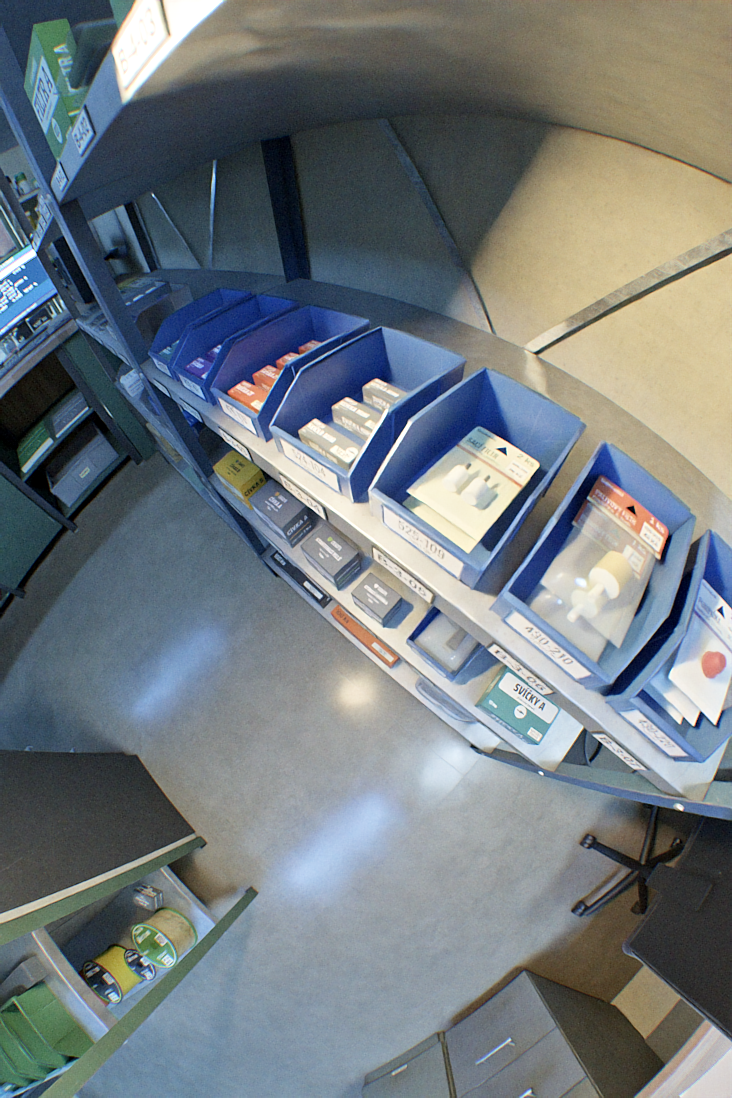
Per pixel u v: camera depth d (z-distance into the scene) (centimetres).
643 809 90.7
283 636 121.4
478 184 23.9
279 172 31.5
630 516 24.0
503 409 30.0
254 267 60.7
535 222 24.9
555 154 15.6
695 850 45.0
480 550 28.2
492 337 42.5
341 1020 58.1
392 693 113.6
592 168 14.9
